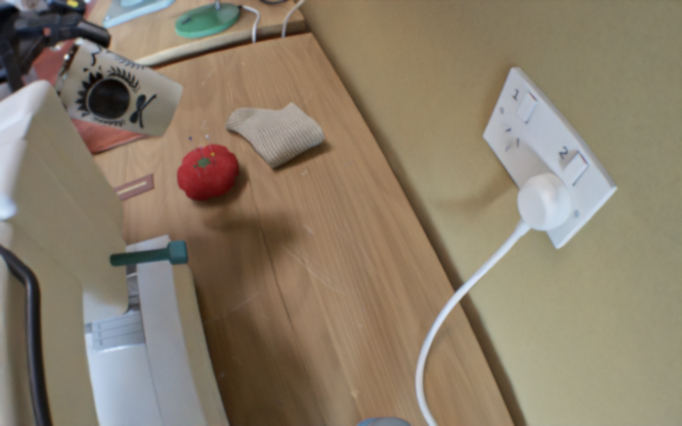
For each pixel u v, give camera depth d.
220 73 0.600
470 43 0.280
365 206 0.459
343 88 0.582
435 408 0.330
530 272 0.289
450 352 0.363
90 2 2.607
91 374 0.245
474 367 0.354
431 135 0.401
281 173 0.481
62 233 0.148
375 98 0.527
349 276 0.408
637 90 0.142
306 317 0.380
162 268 0.307
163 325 0.278
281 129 0.484
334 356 0.358
